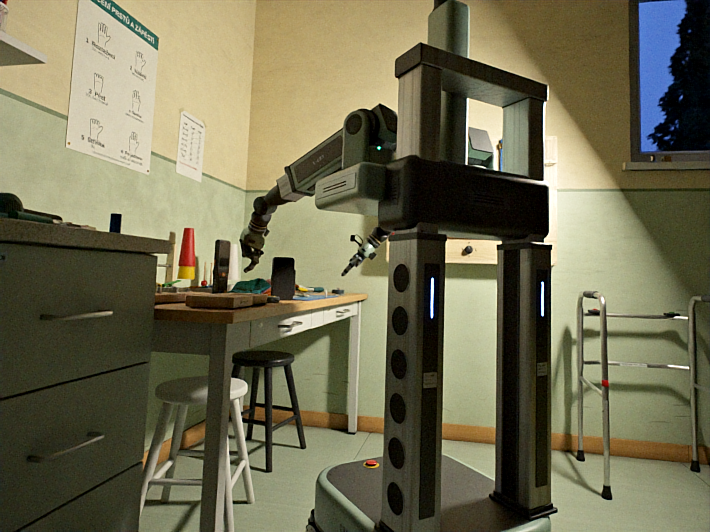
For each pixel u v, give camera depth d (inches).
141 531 59.59
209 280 96.18
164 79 80.85
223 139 100.83
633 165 94.01
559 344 95.37
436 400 40.51
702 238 92.17
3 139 52.88
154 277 43.23
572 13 100.71
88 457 35.90
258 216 60.69
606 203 96.05
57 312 32.96
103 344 37.22
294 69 111.77
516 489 46.83
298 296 75.88
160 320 46.09
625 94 97.23
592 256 95.67
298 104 110.78
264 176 110.79
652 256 93.57
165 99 81.21
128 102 72.19
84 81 63.82
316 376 104.22
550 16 101.53
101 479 37.24
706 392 81.59
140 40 74.62
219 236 99.83
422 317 40.38
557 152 98.76
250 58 112.77
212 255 97.17
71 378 34.23
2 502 29.21
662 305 92.46
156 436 58.23
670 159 93.65
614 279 94.51
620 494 74.65
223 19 100.03
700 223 92.47
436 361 40.75
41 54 46.64
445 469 56.21
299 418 89.59
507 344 49.21
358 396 102.08
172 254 77.57
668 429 90.36
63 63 60.58
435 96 43.22
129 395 40.22
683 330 91.38
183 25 86.01
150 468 57.37
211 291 71.72
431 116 42.86
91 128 65.14
